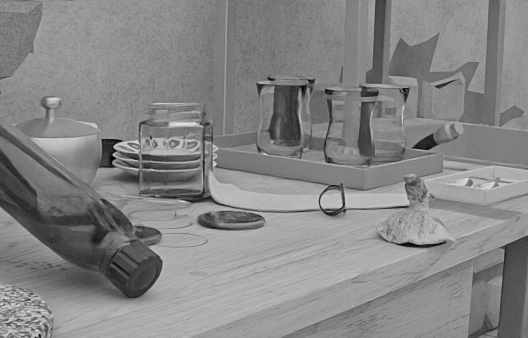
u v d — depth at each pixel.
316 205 0.885
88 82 1.285
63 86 1.252
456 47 2.118
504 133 1.523
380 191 0.983
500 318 1.030
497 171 1.064
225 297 0.610
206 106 1.478
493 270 2.464
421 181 0.765
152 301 0.596
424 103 2.050
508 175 1.055
